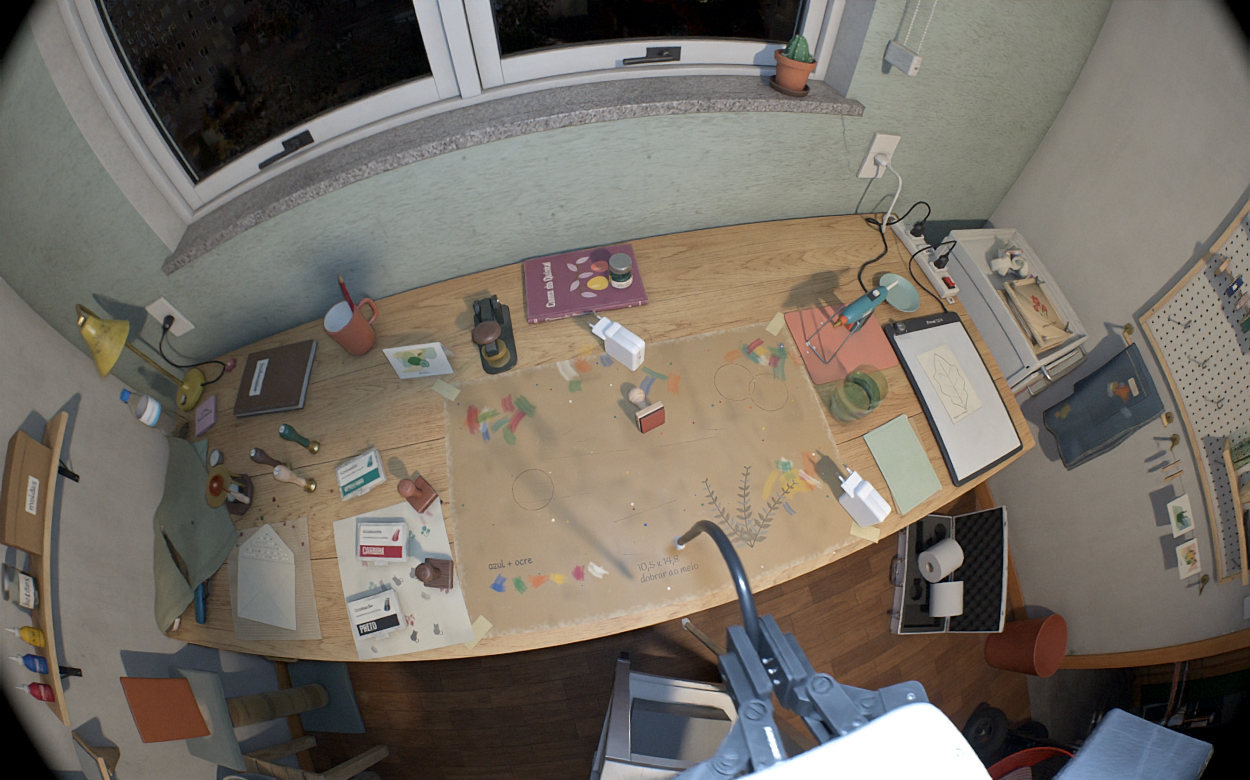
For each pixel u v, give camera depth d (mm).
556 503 561
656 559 525
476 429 611
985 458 568
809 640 1061
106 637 270
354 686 938
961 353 672
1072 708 688
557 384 648
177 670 423
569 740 921
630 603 497
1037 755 493
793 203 819
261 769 460
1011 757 544
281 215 504
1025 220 853
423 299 732
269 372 638
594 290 719
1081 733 587
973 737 737
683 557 526
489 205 651
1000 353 724
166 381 668
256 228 498
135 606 419
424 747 865
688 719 727
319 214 537
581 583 509
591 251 764
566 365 664
